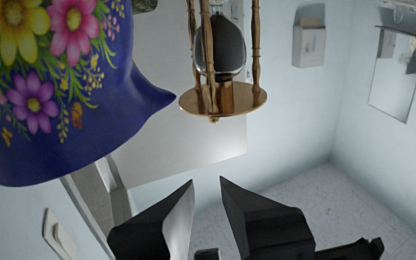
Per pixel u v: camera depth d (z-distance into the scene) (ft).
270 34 6.155
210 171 7.623
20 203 0.893
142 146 5.198
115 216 4.900
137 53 4.163
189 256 6.974
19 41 0.176
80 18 0.217
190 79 4.907
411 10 4.997
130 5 0.307
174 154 5.671
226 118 5.789
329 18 6.697
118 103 0.330
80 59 0.240
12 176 0.249
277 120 7.844
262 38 6.117
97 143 0.302
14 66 0.184
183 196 0.482
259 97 0.637
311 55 6.611
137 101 0.390
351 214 8.027
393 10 5.676
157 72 4.528
